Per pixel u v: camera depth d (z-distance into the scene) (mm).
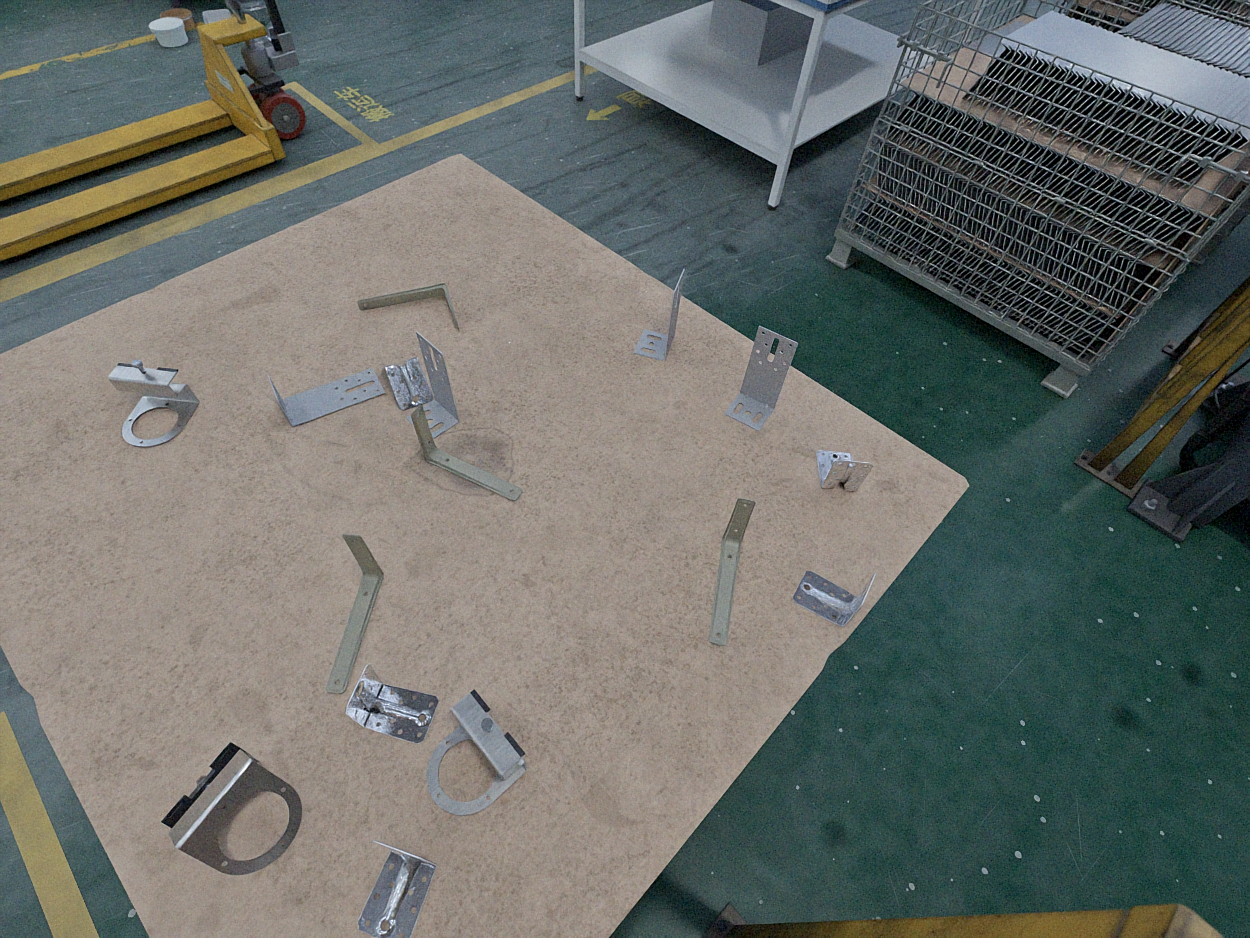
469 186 1329
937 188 2098
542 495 901
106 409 958
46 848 1288
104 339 1040
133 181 2459
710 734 726
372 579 809
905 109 2022
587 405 1000
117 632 766
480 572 830
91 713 713
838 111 2704
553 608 806
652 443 962
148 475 894
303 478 902
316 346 1049
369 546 845
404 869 634
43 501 864
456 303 1122
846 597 828
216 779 637
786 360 928
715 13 2919
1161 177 1716
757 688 758
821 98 2764
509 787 687
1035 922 408
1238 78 1709
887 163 2149
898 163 2097
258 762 669
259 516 864
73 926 1218
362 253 1191
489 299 1132
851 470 888
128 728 706
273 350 1041
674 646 784
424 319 1096
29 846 1289
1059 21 1887
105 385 984
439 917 620
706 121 2654
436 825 664
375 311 1103
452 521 872
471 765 698
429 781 685
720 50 2997
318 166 2718
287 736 708
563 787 689
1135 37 1861
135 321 1066
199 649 759
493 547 851
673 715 737
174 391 927
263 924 611
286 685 739
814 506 909
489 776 693
